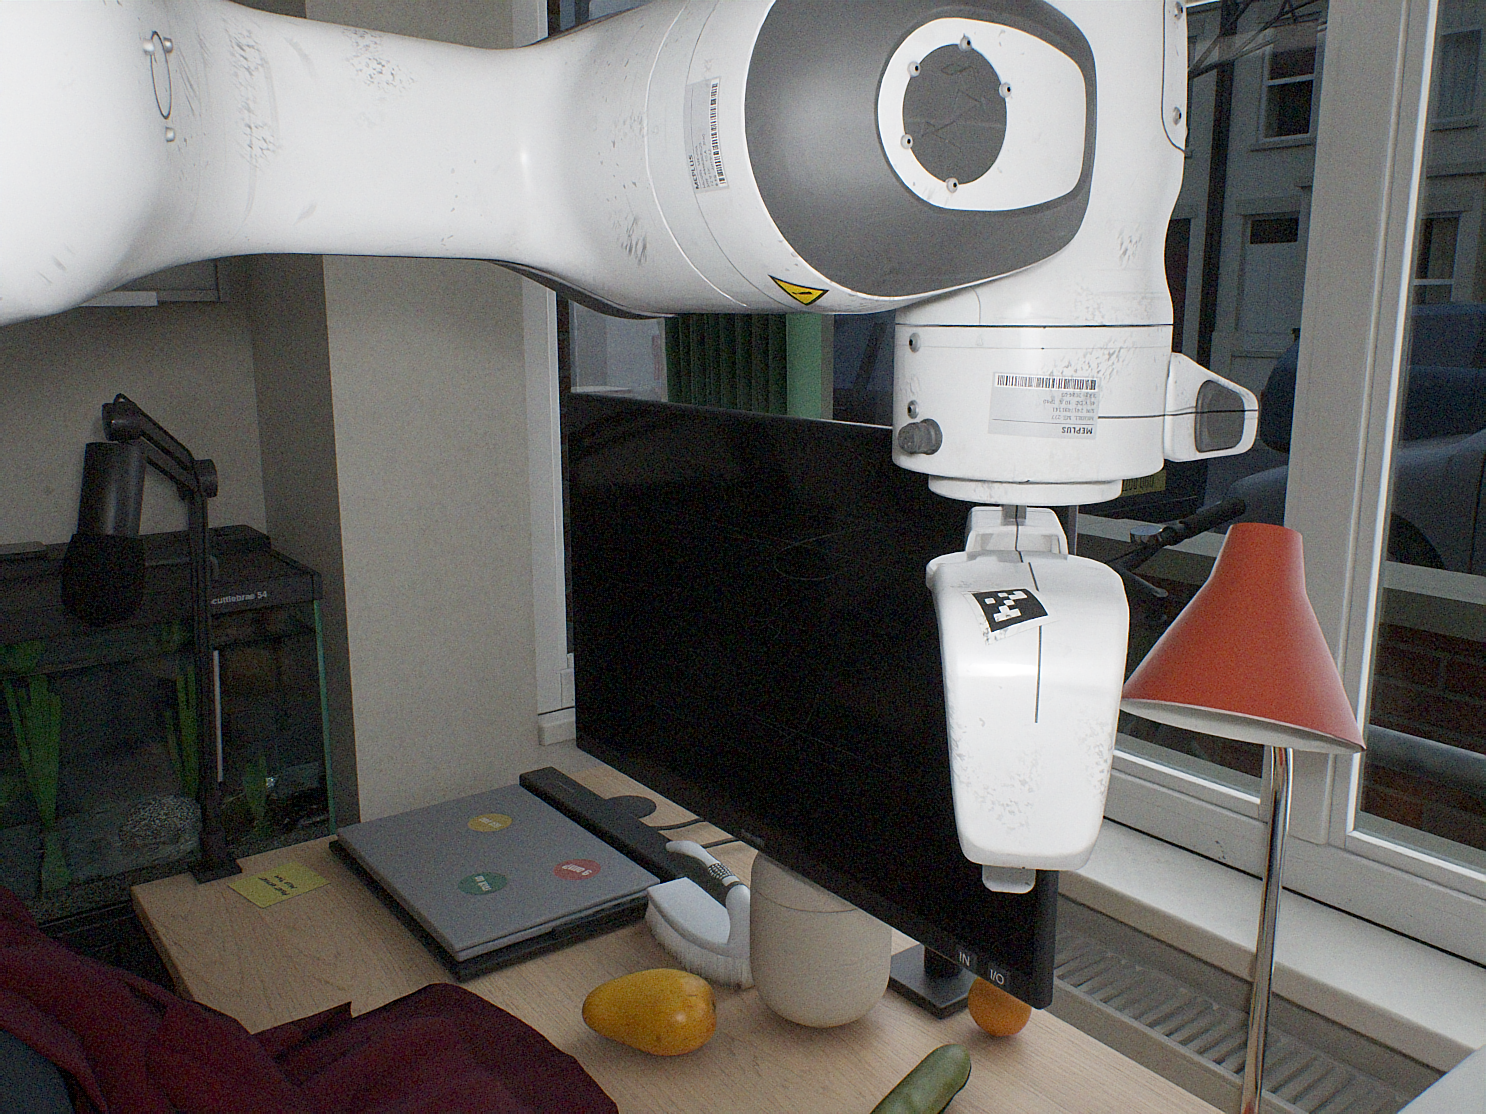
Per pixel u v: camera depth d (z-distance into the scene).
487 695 1.554
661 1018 0.967
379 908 1.238
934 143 0.298
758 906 1.010
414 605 1.476
